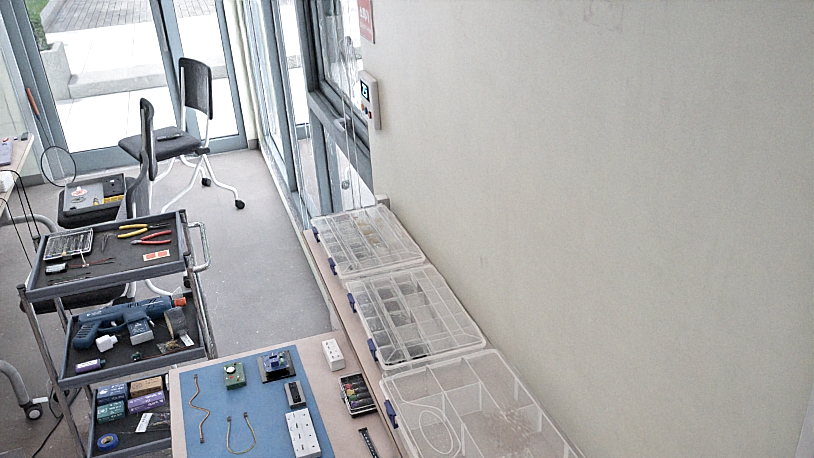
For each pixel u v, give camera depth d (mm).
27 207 4553
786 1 505
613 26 711
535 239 985
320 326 3180
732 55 565
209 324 2584
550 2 819
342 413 1584
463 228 1265
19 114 4666
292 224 4106
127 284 3051
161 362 2202
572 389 966
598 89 759
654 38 653
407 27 1345
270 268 3669
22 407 2696
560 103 843
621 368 829
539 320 1026
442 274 1443
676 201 669
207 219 4234
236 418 1586
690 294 677
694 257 660
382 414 1095
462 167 1208
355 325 1308
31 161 4812
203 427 1566
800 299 547
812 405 528
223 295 3463
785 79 519
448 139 1248
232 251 3858
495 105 1025
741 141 574
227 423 1573
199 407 1624
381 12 1493
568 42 799
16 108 4645
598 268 834
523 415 986
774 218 556
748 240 588
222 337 3150
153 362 2193
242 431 1548
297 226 3897
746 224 587
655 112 673
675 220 676
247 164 4989
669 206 681
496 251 1134
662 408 762
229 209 4341
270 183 4662
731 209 600
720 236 620
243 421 1576
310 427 1526
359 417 1569
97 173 5010
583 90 788
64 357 2229
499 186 1070
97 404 2545
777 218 553
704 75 600
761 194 564
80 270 2115
